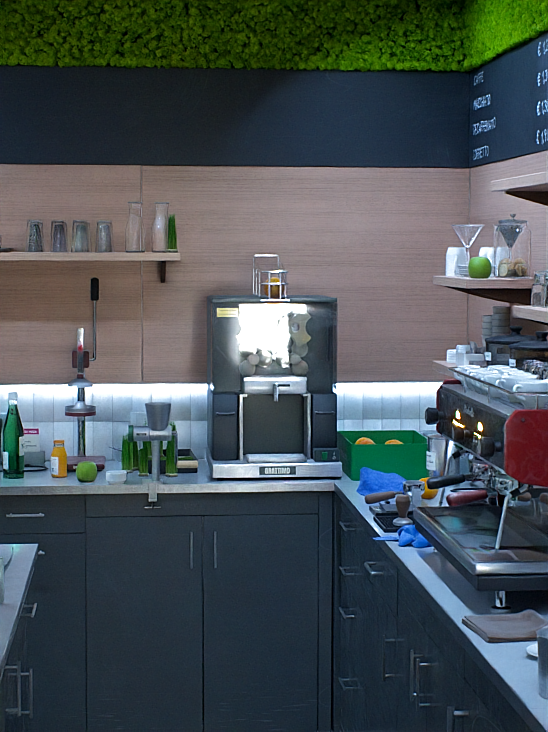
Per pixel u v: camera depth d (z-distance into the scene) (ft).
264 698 17.726
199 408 19.359
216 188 19.137
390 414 19.597
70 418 19.218
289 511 17.587
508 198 17.442
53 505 17.326
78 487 17.271
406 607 13.322
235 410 17.856
